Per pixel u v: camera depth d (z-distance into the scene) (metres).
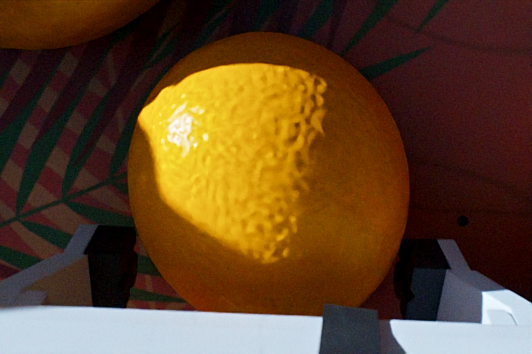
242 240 0.129
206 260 0.134
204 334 0.109
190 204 0.131
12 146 0.210
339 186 0.130
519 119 0.193
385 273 0.152
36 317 0.111
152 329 0.110
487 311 0.131
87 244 0.152
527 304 0.134
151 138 0.139
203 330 0.110
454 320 0.148
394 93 0.195
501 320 0.128
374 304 0.206
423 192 0.199
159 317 0.114
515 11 0.188
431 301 0.153
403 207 0.147
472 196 0.198
